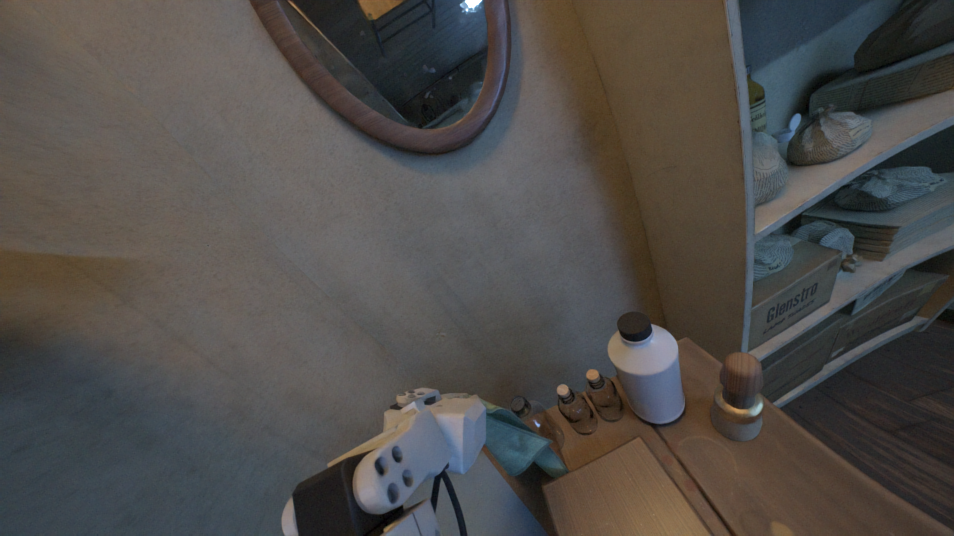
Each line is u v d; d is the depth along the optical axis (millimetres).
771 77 483
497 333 737
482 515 300
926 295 562
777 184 364
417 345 723
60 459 170
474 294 665
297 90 413
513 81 452
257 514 265
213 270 380
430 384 806
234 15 343
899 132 327
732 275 426
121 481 187
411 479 87
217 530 224
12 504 154
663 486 207
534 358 806
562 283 682
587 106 486
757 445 208
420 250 590
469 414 144
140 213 308
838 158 361
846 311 593
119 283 254
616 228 624
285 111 425
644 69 358
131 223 292
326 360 506
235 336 364
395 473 81
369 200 523
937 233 476
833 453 171
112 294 244
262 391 359
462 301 670
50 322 196
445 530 306
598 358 848
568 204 580
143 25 329
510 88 457
